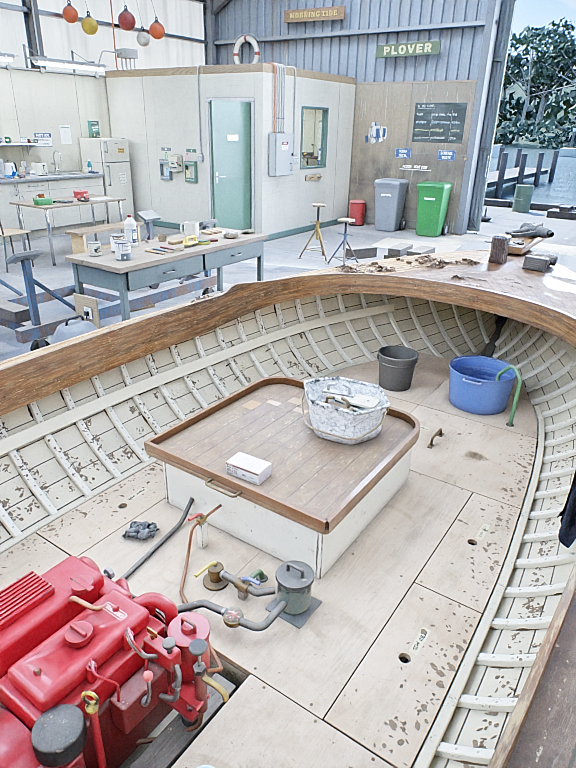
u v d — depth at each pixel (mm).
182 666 1309
